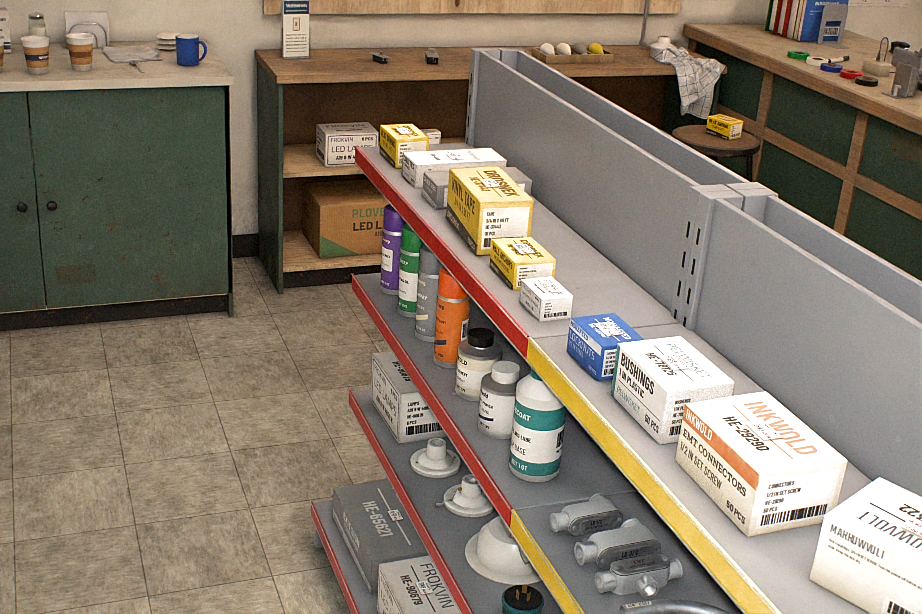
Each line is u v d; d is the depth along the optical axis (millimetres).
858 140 4077
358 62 4336
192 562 2920
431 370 2312
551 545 1802
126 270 4032
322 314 4310
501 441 2079
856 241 4154
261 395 3725
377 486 2881
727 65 4825
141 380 3763
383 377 2701
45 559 2890
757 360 1663
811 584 1241
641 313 1865
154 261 4054
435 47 4666
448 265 2067
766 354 1640
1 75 3691
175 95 3841
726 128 4263
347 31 4528
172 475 3272
